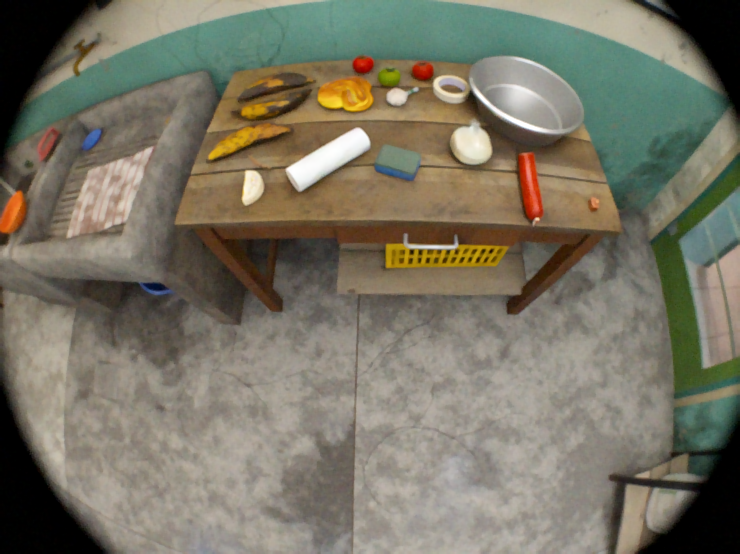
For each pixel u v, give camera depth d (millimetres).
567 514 1130
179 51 902
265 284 1310
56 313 1534
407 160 791
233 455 1290
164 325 1517
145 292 1585
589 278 1571
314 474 1268
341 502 1219
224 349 1476
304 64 1006
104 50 788
